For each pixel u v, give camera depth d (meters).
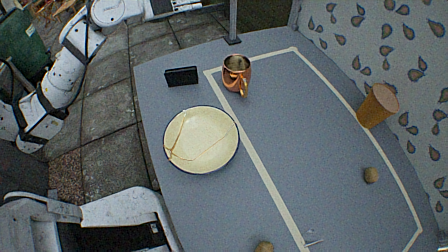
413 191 0.384
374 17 0.407
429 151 0.351
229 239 0.373
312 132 0.513
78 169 1.180
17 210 0.161
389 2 0.324
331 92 0.595
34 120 0.290
